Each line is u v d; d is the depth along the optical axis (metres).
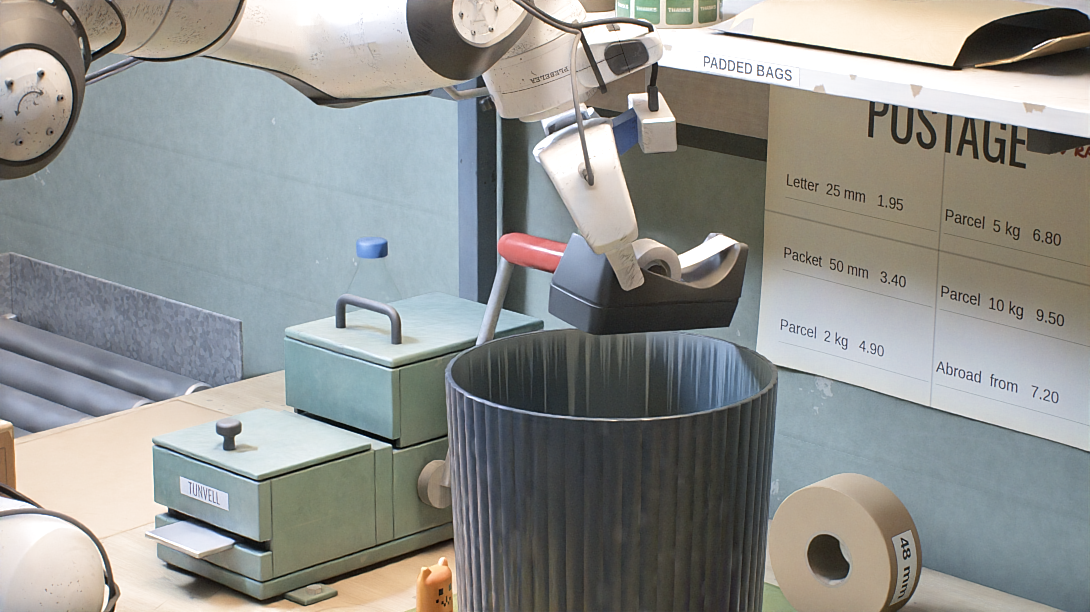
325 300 3.178
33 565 1.697
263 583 2.474
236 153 3.247
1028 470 2.502
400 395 2.551
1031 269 2.454
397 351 2.560
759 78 2.233
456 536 2.105
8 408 3.149
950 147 2.495
